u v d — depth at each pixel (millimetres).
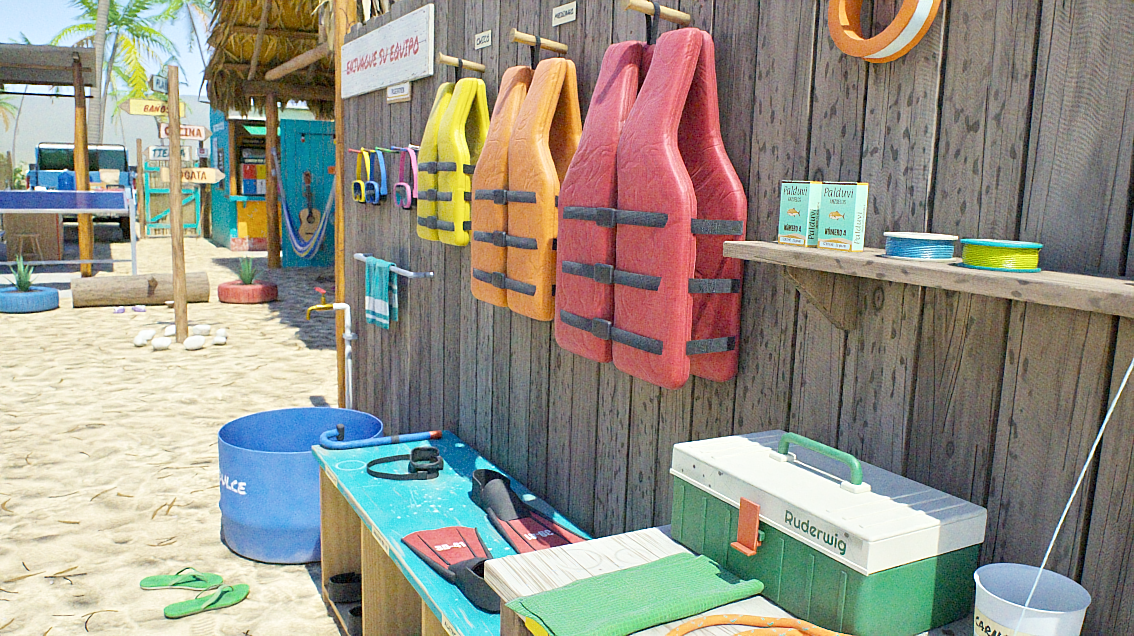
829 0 1267
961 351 1102
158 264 11704
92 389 5032
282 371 5665
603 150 1568
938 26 1103
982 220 1066
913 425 1175
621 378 1835
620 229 1532
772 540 1039
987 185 1057
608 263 1589
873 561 911
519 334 2271
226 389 5149
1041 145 991
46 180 15810
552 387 2121
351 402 3742
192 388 5134
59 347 6168
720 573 1112
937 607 980
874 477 1096
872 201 1216
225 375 5493
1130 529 921
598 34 1844
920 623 970
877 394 1226
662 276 1423
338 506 2593
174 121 6190
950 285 916
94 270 10782
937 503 1009
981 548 1101
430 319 2873
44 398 4801
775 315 1405
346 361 3703
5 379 5179
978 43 1056
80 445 4019
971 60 1066
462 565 1694
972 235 1079
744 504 1063
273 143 11118
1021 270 908
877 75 1195
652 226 1435
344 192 3781
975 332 1083
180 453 3959
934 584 970
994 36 1036
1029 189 1007
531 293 1858
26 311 7519
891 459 1209
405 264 3071
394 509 2084
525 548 1879
